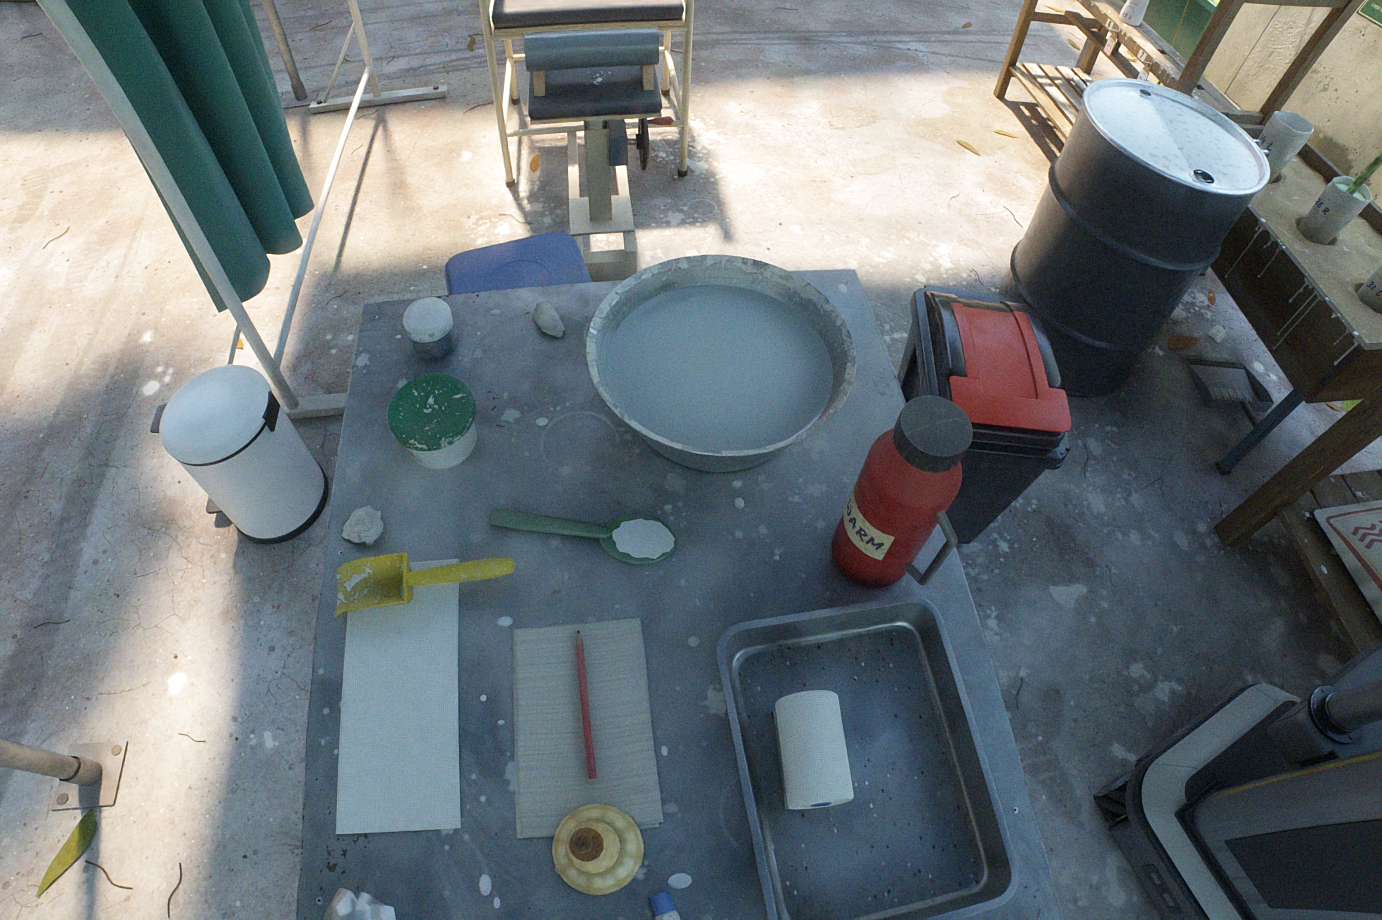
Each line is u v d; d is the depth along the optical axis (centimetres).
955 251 230.7
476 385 92.4
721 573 80.1
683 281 92.1
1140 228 152.0
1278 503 155.6
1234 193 138.1
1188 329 219.7
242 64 139.8
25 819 125.3
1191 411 200.1
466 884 61.5
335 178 238.7
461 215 228.3
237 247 147.5
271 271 212.3
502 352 95.5
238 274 152.2
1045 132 279.3
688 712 71.7
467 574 75.6
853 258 225.2
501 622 75.6
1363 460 194.5
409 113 262.2
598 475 86.1
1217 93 202.8
